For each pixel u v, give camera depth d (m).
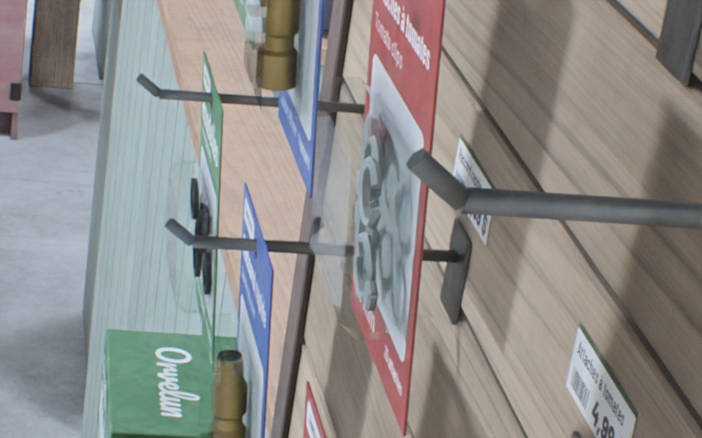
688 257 0.583
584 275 0.680
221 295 1.834
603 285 0.665
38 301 4.249
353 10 1.118
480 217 0.818
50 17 5.537
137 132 2.816
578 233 0.689
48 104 5.493
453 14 0.886
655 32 0.623
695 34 0.585
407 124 0.575
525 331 0.745
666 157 0.607
